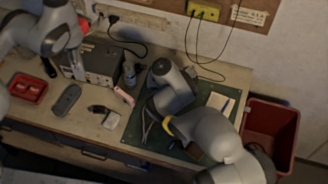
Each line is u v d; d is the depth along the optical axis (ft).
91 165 6.759
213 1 4.274
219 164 3.030
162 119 3.668
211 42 5.058
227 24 4.549
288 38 4.516
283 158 5.211
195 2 4.280
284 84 5.398
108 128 4.763
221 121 3.112
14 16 3.258
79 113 4.933
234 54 5.136
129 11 4.945
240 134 4.999
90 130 4.813
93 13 5.287
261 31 4.470
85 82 5.141
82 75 3.825
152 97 3.952
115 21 4.949
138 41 5.517
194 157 4.623
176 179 6.635
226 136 2.969
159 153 4.652
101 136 4.772
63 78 5.201
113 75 4.833
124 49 5.446
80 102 5.014
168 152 4.659
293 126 5.197
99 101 5.022
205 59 5.360
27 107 4.975
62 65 4.880
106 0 4.940
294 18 4.192
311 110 5.789
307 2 3.926
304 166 7.598
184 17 4.770
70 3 3.277
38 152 6.877
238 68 5.286
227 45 5.008
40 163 7.626
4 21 3.255
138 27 5.261
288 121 5.452
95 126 4.841
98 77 4.909
